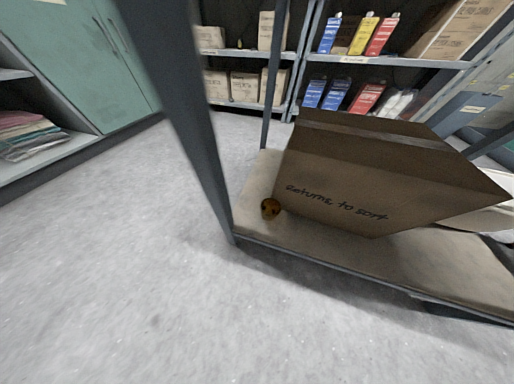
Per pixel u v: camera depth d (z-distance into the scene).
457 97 1.042
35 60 0.610
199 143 0.124
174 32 0.071
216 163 0.165
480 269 0.324
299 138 0.265
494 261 0.337
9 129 0.659
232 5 1.160
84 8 0.704
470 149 0.432
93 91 0.817
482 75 1.058
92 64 0.784
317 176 0.264
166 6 0.064
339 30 0.967
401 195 0.228
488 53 0.744
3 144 0.657
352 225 0.348
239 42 1.172
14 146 0.673
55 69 0.668
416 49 0.884
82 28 0.715
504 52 0.953
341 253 0.342
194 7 1.237
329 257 0.335
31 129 0.713
